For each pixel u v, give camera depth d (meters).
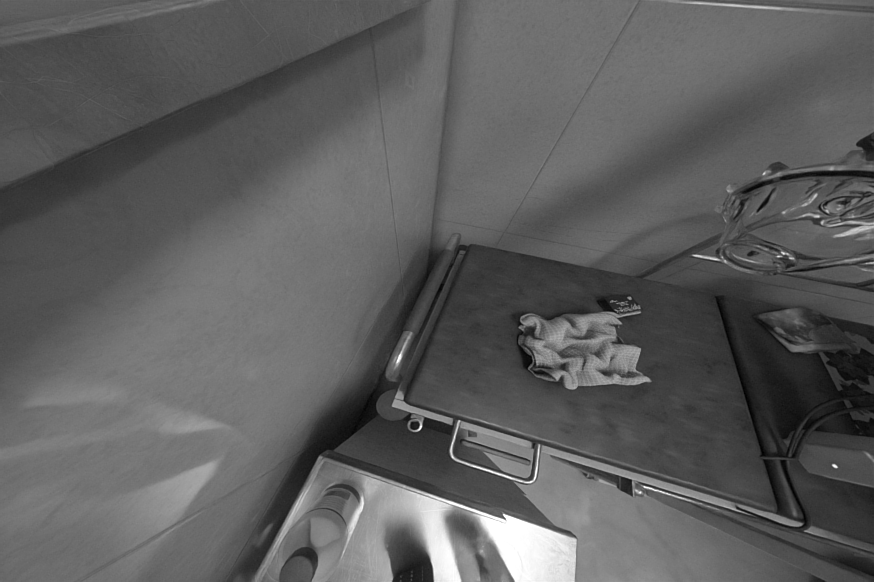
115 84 0.068
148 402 0.174
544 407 0.482
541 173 0.634
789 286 0.763
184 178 0.143
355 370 0.687
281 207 0.219
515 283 0.645
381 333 0.823
